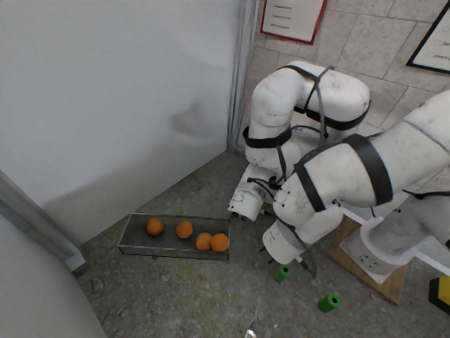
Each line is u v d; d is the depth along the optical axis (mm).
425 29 555
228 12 544
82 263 506
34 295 278
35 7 291
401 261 509
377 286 532
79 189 482
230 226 649
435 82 592
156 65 469
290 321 475
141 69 447
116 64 404
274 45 829
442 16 512
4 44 287
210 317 471
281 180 436
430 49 550
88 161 464
